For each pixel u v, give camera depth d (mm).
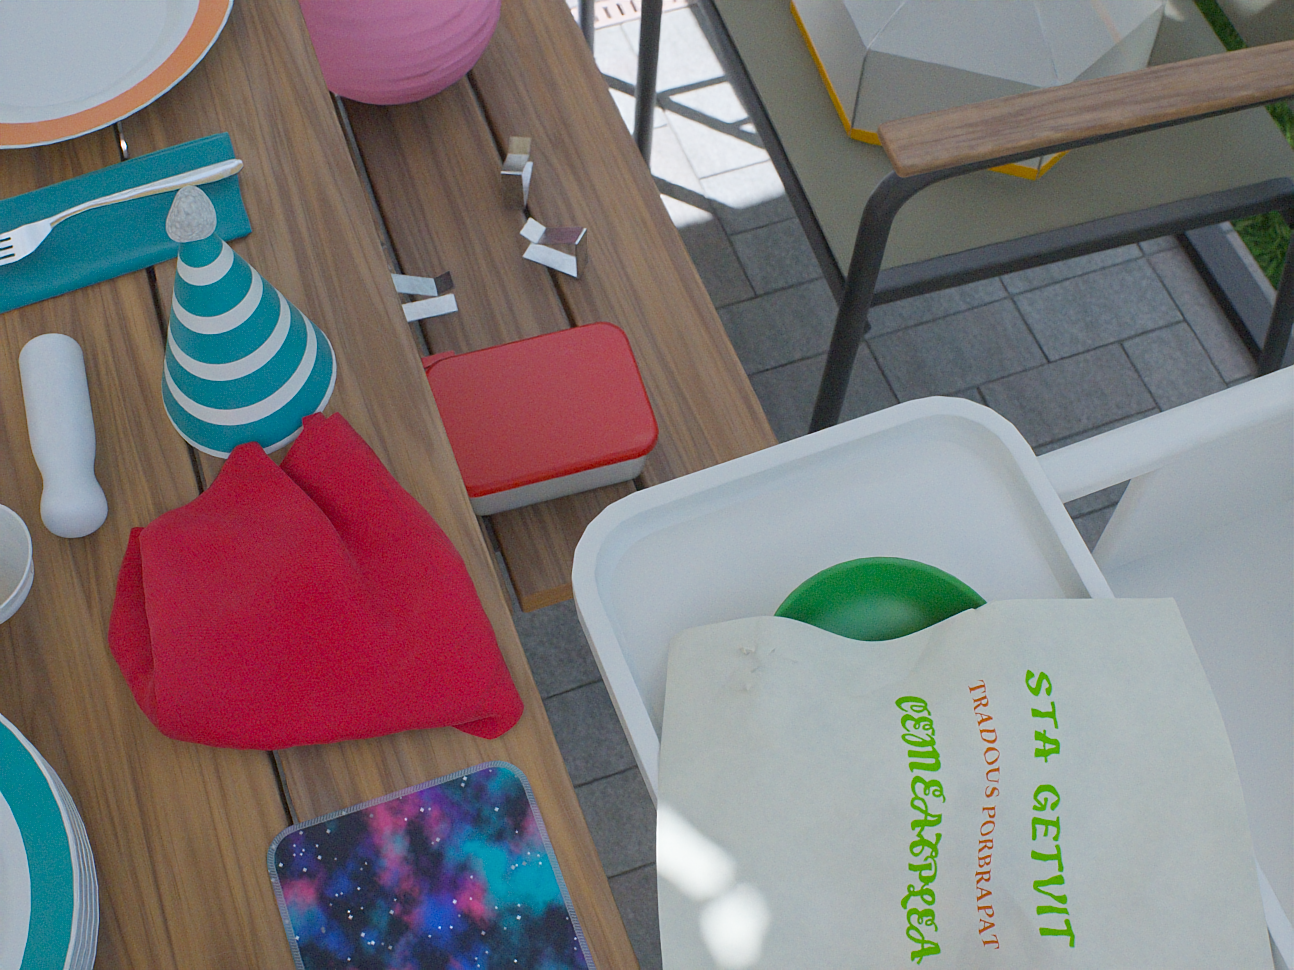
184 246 805
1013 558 864
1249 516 1092
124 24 1067
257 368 866
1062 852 778
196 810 801
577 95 1424
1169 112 1178
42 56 1053
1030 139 1158
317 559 838
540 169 1381
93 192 994
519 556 1199
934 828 754
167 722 791
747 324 1853
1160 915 765
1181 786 785
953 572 860
